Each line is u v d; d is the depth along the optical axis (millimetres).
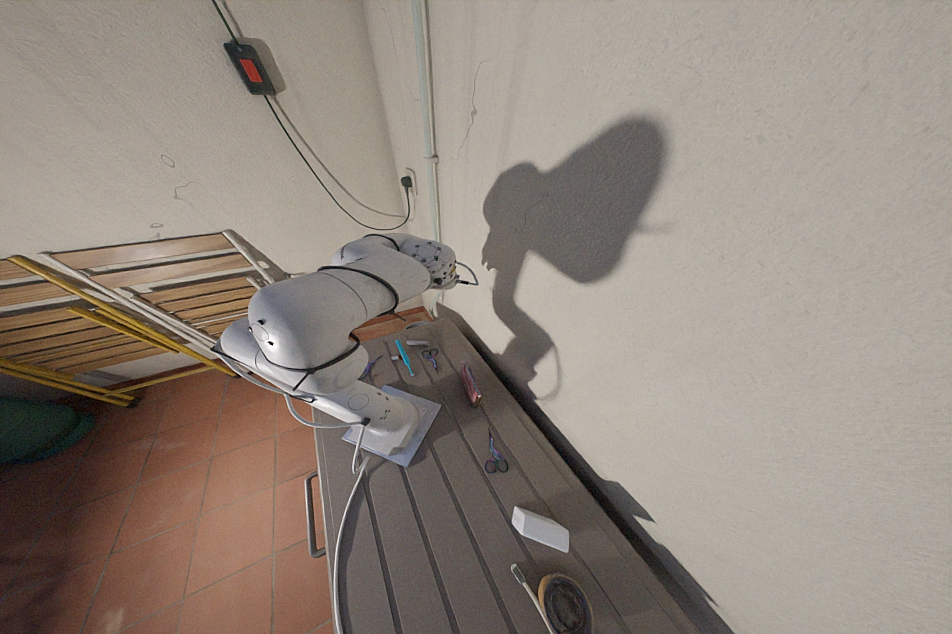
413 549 415
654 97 182
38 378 856
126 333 852
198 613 655
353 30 544
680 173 187
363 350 250
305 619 649
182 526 790
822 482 194
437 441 550
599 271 290
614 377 345
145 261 761
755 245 169
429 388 654
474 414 600
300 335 169
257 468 919
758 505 246
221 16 460
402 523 441
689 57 159
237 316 997
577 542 424
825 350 162
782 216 154
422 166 615
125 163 576
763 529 252
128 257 716
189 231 740
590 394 413
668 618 361
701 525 323
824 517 202
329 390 222
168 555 739
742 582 305
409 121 568
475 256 573
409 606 368
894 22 105
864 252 134
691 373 247
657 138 190
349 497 470
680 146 181
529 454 532
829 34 117
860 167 125
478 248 541
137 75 485
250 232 810
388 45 498
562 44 220
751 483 242
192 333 964
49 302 752
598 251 280
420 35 363
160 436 1004
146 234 705
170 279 835
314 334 173
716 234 185
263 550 749
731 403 227
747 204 164
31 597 673
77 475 896
